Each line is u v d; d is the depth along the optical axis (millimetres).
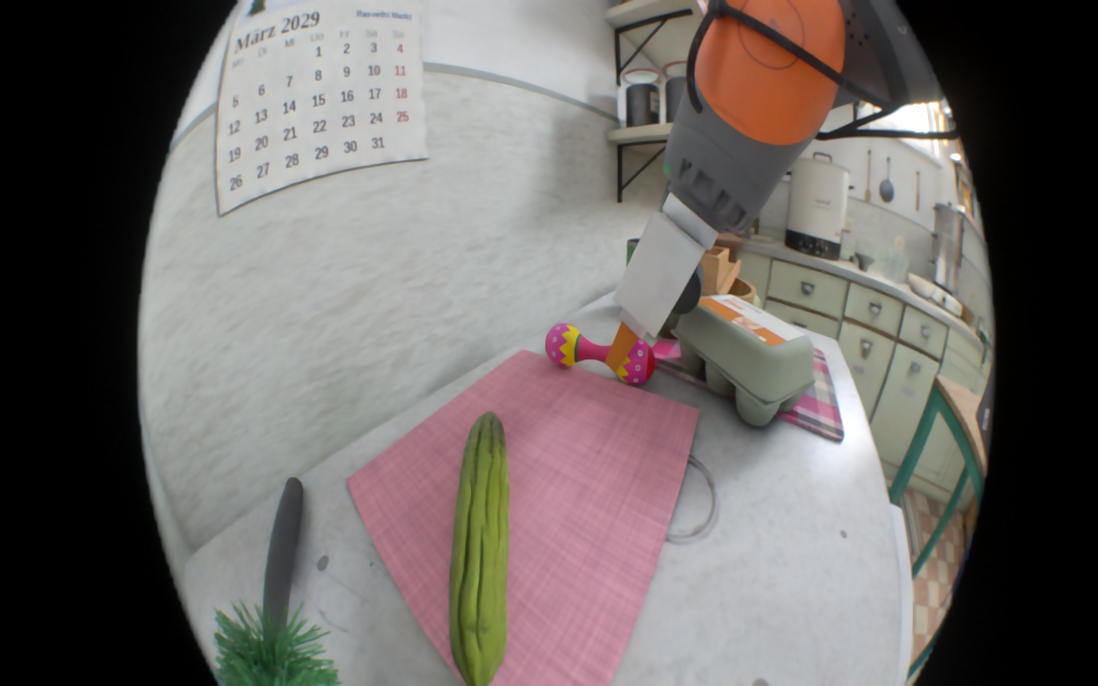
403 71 265
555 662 110
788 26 93
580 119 557
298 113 181
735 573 138
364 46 213
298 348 251
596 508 186
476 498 149
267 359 218
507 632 122
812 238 1005
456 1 281
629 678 104
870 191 942
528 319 574
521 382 323
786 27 95
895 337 781
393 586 139
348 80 215
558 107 499
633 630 124
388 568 144
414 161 321
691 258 192
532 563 155
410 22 244
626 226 819
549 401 291
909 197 727
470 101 358
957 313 451
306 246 237
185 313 111
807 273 1063
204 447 143
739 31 116
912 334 689
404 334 371
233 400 182
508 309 525
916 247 772
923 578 382
